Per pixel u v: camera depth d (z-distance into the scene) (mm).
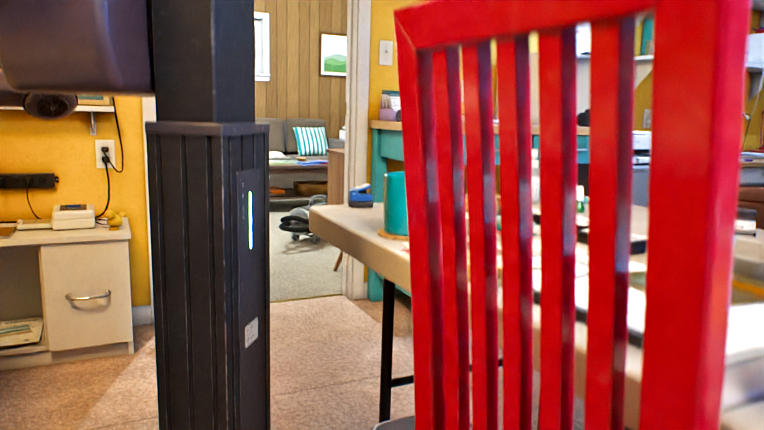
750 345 496
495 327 523
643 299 614
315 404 1869
